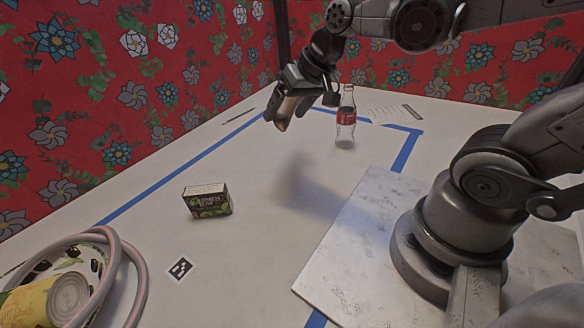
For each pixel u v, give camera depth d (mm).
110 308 379
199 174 618
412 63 782
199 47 732
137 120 654
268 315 348
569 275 338
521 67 632
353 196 493
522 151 210
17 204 510
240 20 823
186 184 593
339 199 503
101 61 549
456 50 694
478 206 255
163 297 384
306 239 438
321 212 482
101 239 435
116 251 392
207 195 461
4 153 471
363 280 363
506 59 641
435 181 295
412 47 232
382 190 498
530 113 206
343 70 942
